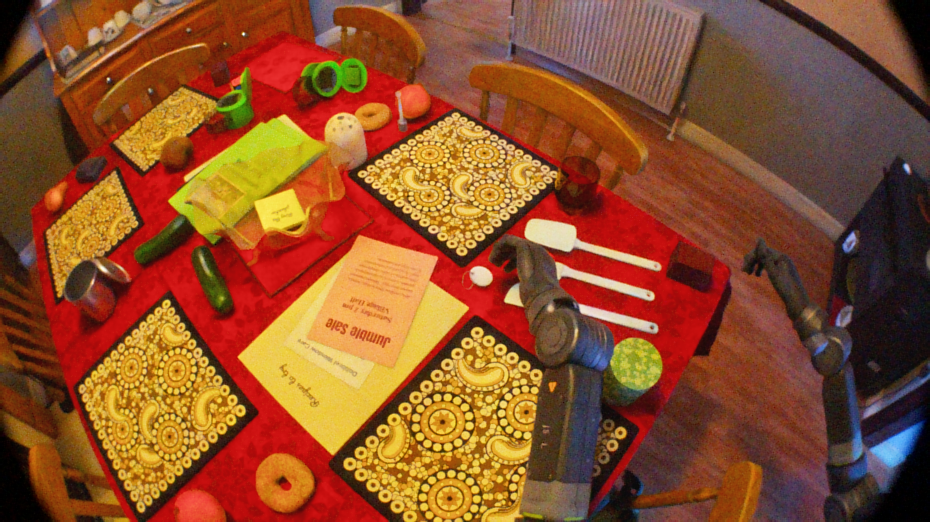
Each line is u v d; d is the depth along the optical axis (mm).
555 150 1021
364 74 1026
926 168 912
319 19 2535
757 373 1357
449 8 3069
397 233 794
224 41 1704
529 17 2198
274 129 962
